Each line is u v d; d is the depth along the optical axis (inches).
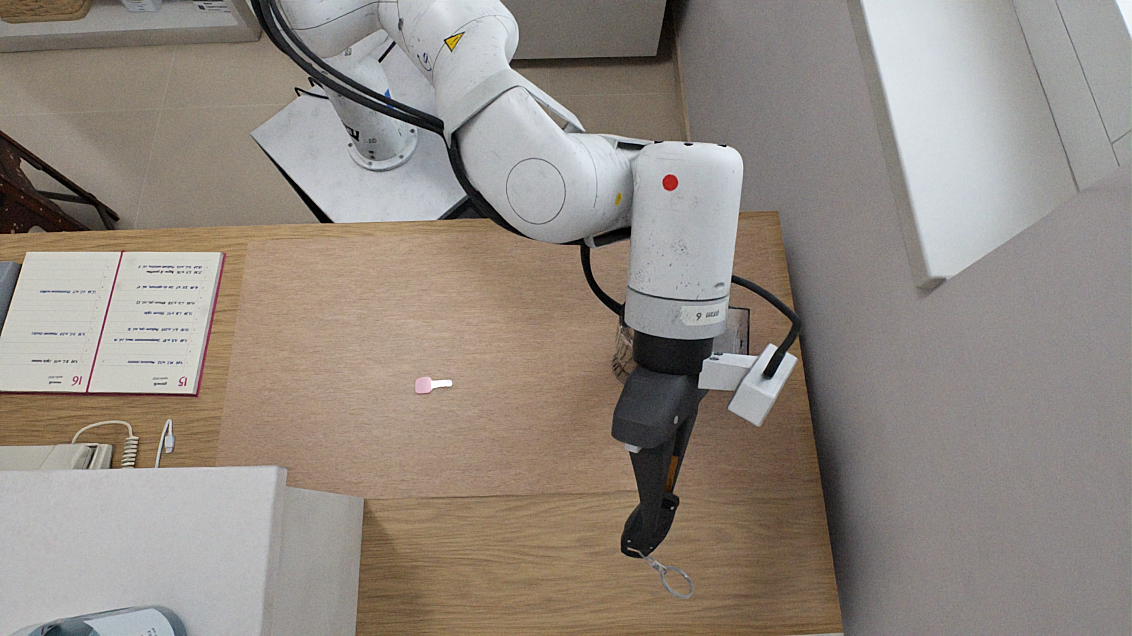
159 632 18.64
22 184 53.81
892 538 29.49
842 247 34.05
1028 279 20.40
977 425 23.17
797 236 40.46
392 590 31.08
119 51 79.30
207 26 75.56
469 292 36.29
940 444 25.53
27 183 54.85
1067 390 18.87
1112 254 17.14
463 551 31.70
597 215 16.74
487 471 32.94
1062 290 18.97
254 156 74.00
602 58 78.80
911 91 27.81
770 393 16.20
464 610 30.79
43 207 55.02
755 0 47.12
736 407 16.61
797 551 31.71
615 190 17.19
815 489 32.73
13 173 53.15
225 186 72.65
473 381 34.54
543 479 32.81
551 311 35.91
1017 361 21.00
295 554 23.97
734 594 31.04
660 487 19.00
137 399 34.25
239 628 20.10
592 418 33.88
